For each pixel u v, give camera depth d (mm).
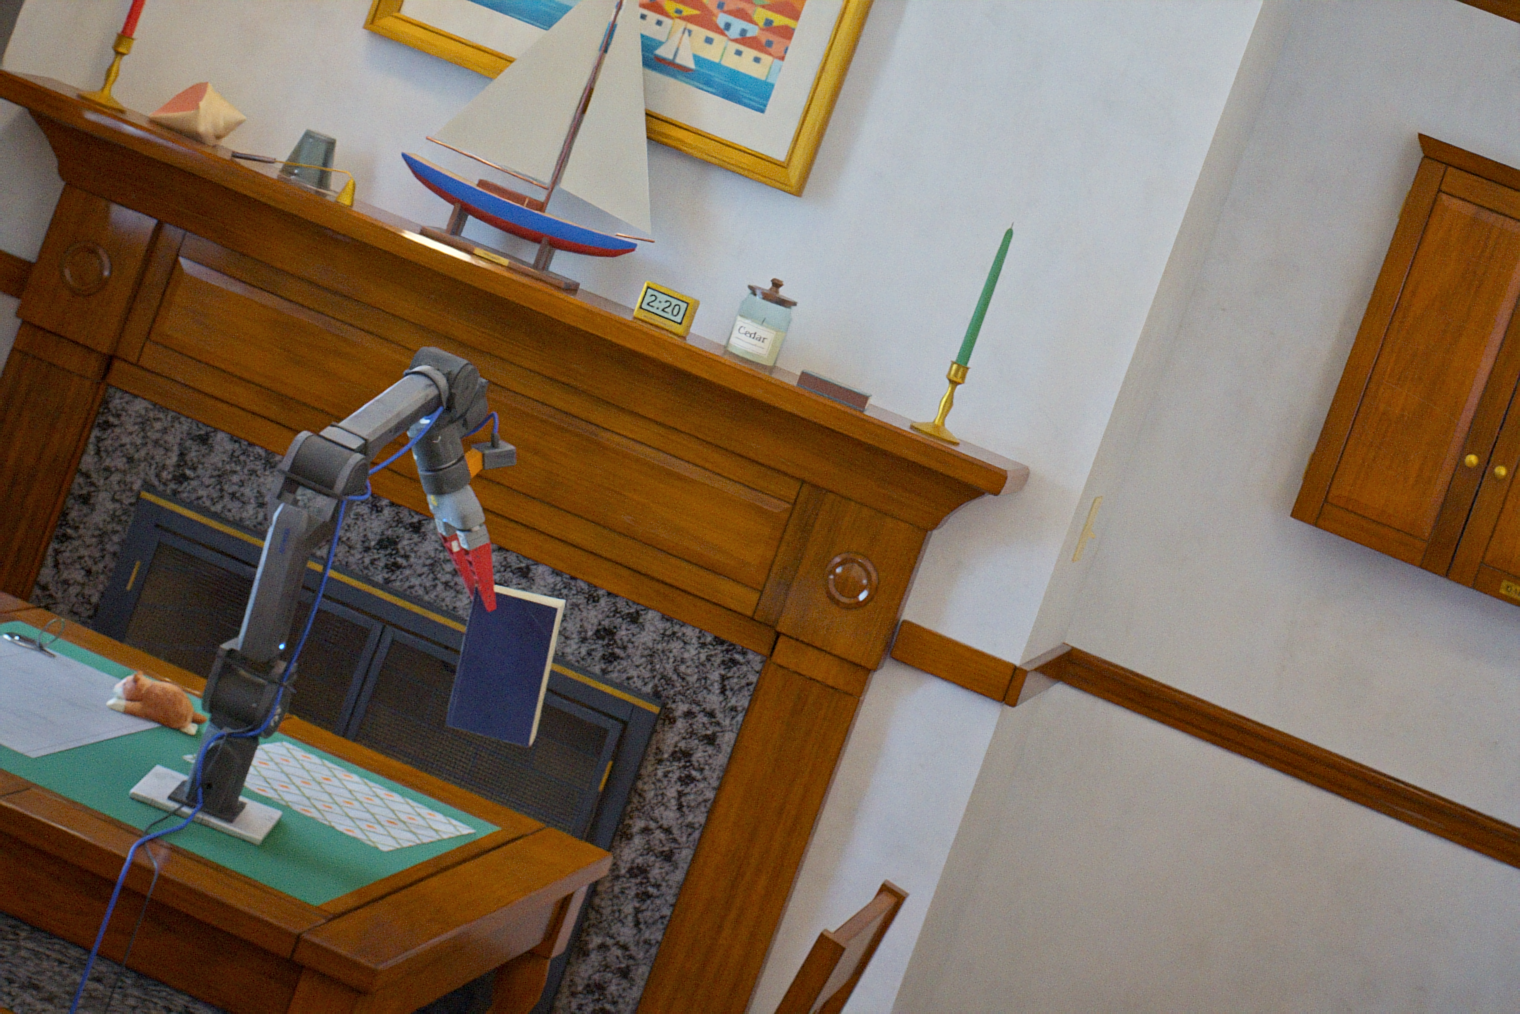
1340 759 6592
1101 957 6660
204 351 6479
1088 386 6238
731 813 6246
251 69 6534
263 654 4453
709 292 6362
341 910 4272
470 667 4802
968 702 6233
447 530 4797
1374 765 6603
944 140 6312
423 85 6478
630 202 6295
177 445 6491
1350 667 6623
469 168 6452
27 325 6521
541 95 6335
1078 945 6668
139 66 6570
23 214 6587
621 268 6392
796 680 6245
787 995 4280
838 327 6319
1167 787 6662
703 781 6286
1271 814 6627
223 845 4357
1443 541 6495
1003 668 6205
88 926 4190
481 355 6390
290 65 6522
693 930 6238
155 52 6567
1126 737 6682
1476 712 6579
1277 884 6616
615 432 6341
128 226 6493
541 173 6325
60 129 6462
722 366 6118
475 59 6426
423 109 6474
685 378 6235
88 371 6496
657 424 6328
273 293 6463
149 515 6465
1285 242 6699
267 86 6527
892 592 6213
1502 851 6542
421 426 4727
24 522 6499
